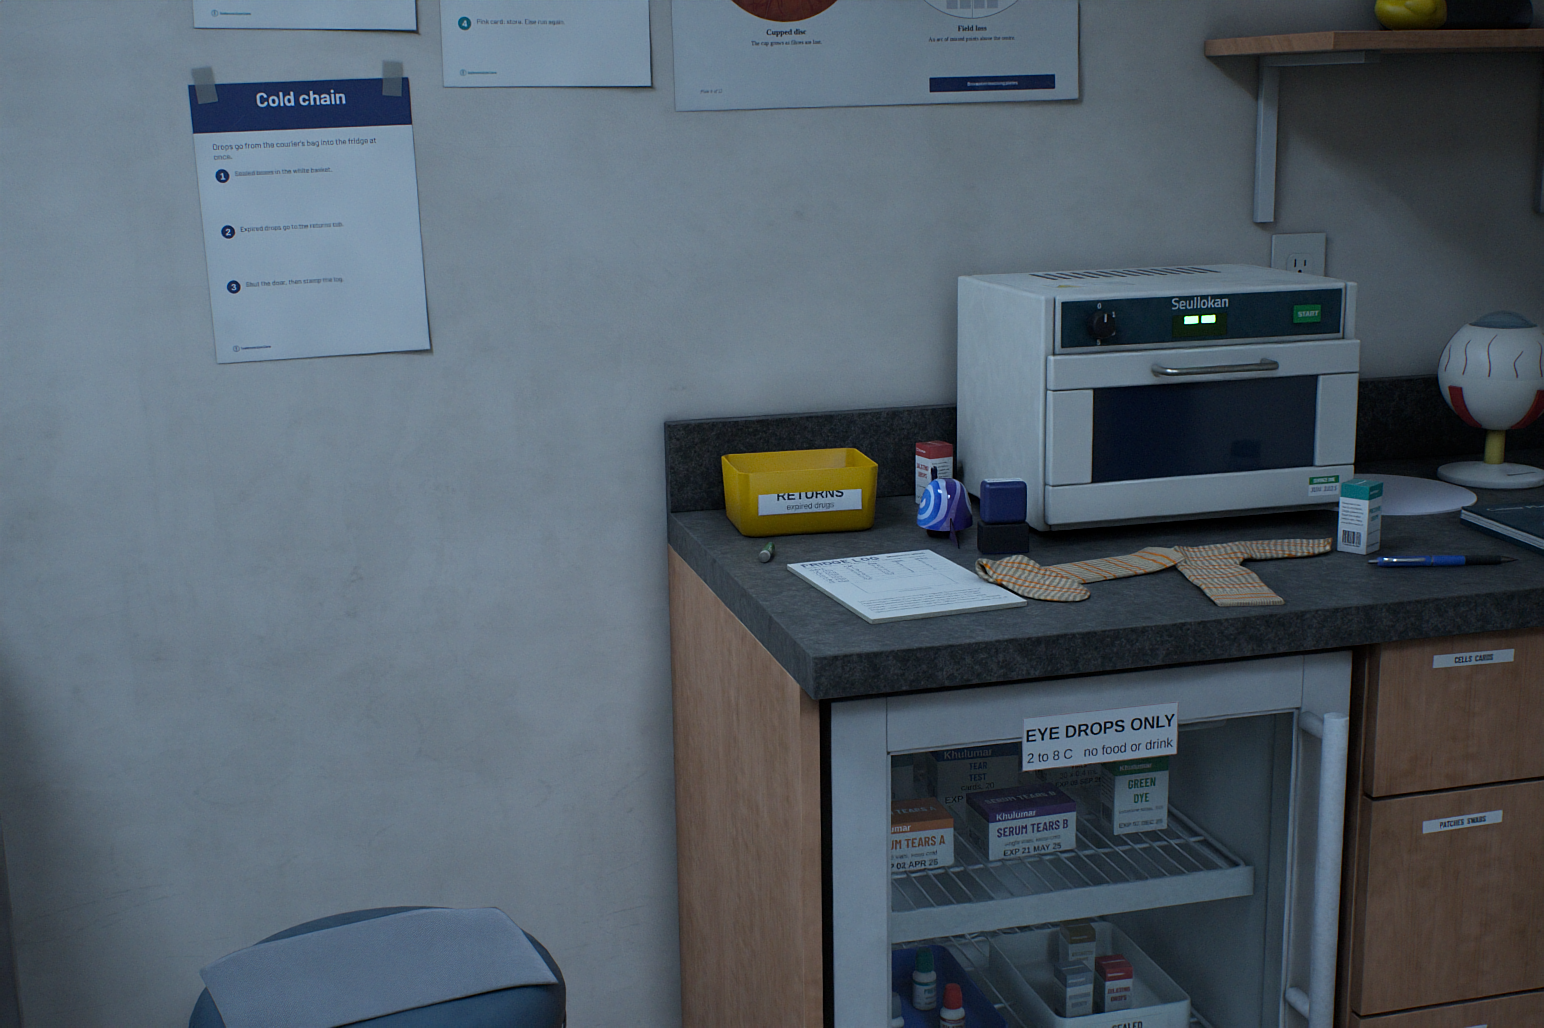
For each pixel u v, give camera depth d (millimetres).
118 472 1915
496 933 1800
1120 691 1659
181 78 1852
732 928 1896
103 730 1965
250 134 1879
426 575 2020
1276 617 1626
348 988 1694
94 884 1997
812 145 2031
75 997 2017
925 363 2117
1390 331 2262
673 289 2024
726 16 1977
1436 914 1768
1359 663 1722
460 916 1840
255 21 1858
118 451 1911
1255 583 1699
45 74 1820
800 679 1564
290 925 2062
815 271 2061
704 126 1996
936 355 2118
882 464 2108
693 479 2055
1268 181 2166
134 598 1945
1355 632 1650
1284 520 1969
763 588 1734
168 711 1979
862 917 1639
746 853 1809
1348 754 1751
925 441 2116
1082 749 1660
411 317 1956
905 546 1885
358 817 2056
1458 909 1773
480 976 1708
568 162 1967
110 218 1862
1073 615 1626
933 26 2037
